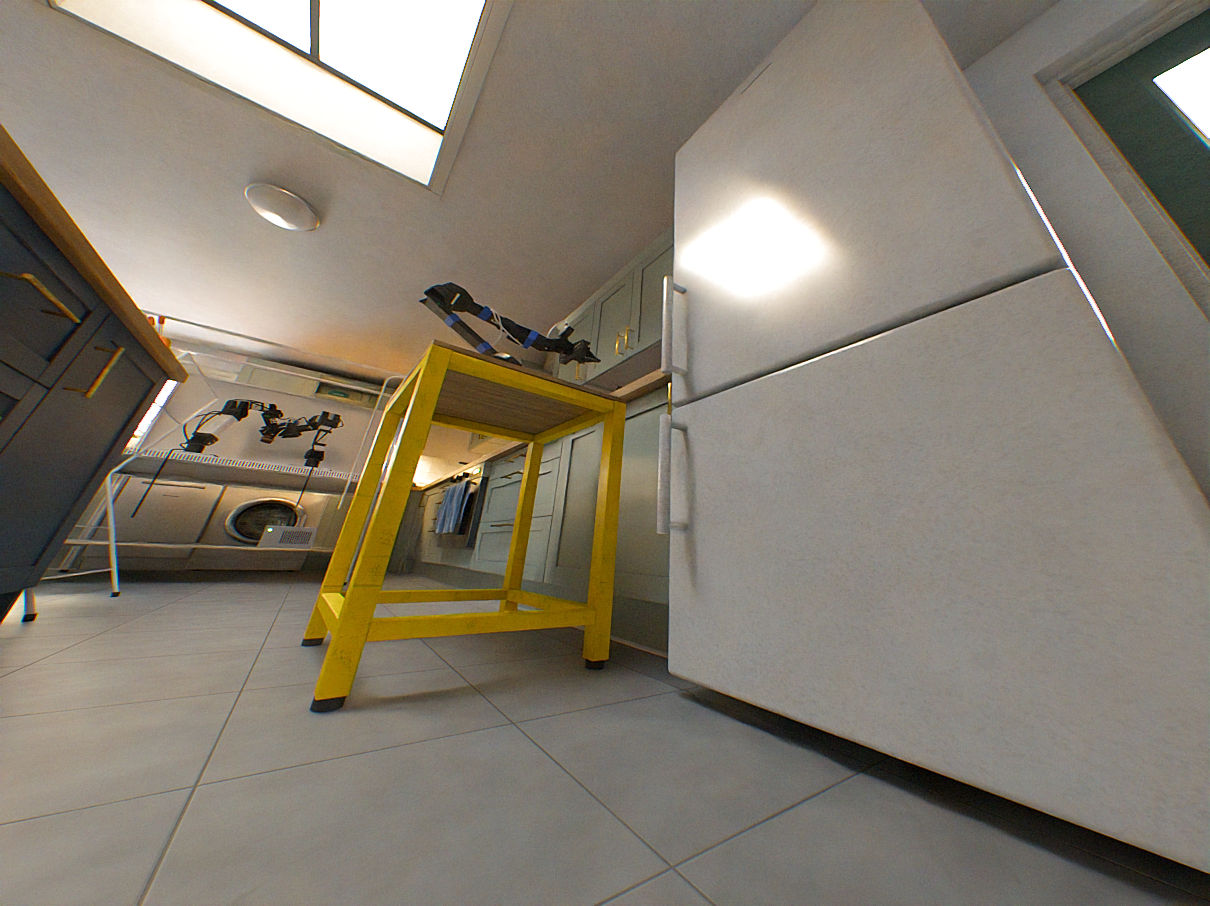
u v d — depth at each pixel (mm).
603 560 866
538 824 334
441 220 2022
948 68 594
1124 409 353
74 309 774
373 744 456
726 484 686
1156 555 316
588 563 1154
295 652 818
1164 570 311
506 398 1051
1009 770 342
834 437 558
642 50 1307
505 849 305
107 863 277
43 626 949
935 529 435
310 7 1518
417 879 274
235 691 596
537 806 358
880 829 346
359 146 1693
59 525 976
